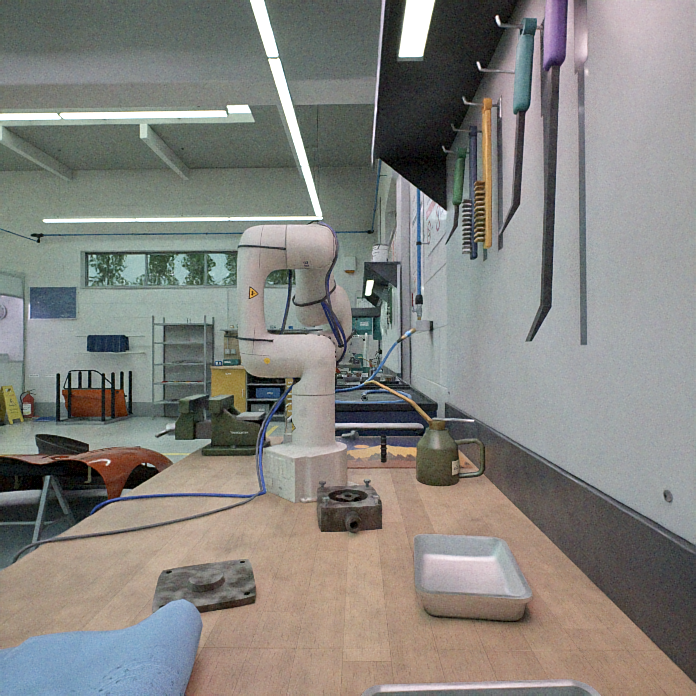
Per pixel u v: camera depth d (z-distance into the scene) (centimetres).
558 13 51.5
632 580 42.0
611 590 45.5
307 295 90.9
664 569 37.6
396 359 308.7
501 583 48.6
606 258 47.6
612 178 46.4
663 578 37.7
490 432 87.0
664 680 34.7
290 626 41.8
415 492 80.8
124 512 71.5
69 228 809.2
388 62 89.1
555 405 60.1
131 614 43.8
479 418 97.8
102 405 710.9
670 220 37.8
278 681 34.8
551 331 61.2
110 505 74.7
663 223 38.7
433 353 212.9
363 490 71.1
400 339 216.3
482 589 47.5
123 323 805.6
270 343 80.9
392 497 78.1
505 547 51.8
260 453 81.9
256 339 79.9
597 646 38.7
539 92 64.8
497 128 84.2
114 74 311.8
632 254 43.1
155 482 87.7
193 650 34.7
